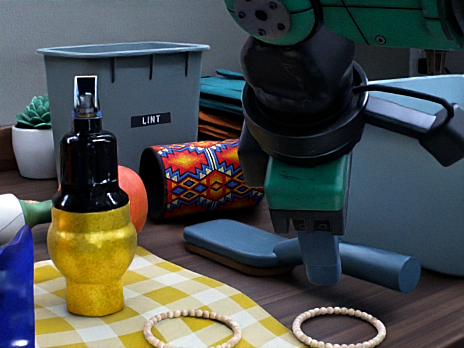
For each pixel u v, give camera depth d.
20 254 0.435
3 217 0.669
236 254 0.630
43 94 1.104
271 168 0.346
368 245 0.676
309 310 0.540
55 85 0.823
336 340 0.506
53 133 0.850
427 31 0.258
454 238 0.598
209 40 1.271
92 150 0.515
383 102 0.333
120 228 0.531
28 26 1.069
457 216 0.590
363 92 0.333
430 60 1.480
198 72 0.852
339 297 0.579
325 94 0.310
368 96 0.333
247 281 0.614
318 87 0.308
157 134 0.834
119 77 0.785
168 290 0.592
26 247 0.439
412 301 0.569
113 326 0.526
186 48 0.823
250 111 0.337
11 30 1.054
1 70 1.056
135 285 0.602
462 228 0.592
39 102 0.943
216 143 0.786
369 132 0.639
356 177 0.665
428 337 0.507
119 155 0.808
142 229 0.749
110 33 1.154
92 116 0.525
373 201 0.656
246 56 0.314
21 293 0.431
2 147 0.983
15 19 1.054
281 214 0.352
